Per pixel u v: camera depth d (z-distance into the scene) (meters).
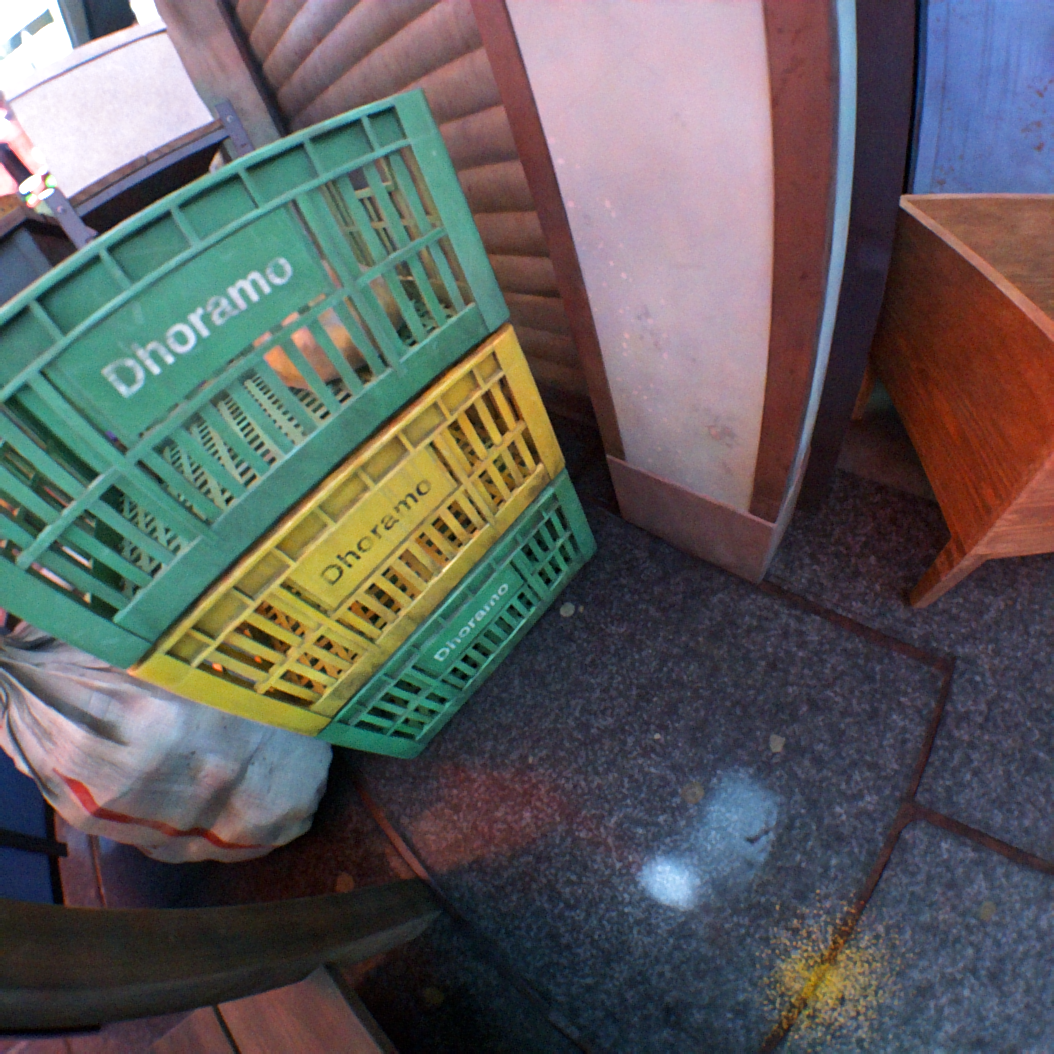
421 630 0.400
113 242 0.151
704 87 0.200
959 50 0.502
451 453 0.366
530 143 0.302
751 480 0.405
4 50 1.480
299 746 0.414
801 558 0.533
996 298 0.265
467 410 0.600
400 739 0.426
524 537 0.491
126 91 0.460
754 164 0.214
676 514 0.545
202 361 0.202
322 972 0.174
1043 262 0.394
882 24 0.192
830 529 0.548
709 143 0.222
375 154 0.242
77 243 0.439
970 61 0.501
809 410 0.376
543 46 0.238
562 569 0.583
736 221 0.246
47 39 1.784
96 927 0.086
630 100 0.233
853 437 0.649
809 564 0.523
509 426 0.418
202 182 0.174
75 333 0.147
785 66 0.165
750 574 0.520
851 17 0.189
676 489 0.503
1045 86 0.430
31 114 0.364
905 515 0.518
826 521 0.559
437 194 0.286
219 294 0.200
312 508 0.278
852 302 0.348
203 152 0.650
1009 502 0.259
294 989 0.161
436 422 0.352
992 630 0.364
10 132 2.276
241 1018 0.134
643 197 0.279
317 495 0.281
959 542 0.330
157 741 0.269
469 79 0.475
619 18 0.198
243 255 0.204
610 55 0.218
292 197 0.213
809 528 0.561
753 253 0.253
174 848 0.271
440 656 0.437
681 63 0.198
